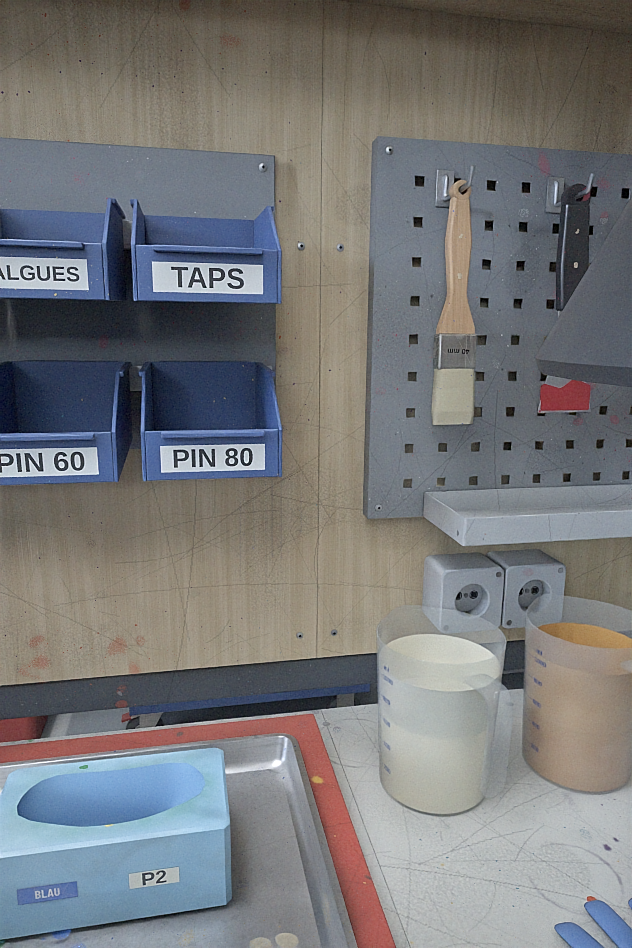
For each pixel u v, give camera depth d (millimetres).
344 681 796
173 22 599
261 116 631
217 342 655
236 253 467
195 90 615
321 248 668
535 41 667
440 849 546
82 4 583
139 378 633
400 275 667
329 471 719
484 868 527
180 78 610
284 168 645
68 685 729
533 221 683
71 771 461
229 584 723
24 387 608
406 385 693
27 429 618
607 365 174
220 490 699
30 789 444
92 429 630
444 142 648
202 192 623
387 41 639
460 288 631
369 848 547
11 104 588
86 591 693
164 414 639
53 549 677
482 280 686
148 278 465
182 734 615
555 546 796
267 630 744
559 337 214
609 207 697
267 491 710
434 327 686
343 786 622
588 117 694
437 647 660
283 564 731
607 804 601
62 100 595
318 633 757
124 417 560
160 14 596
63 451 477
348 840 488
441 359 637
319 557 738
